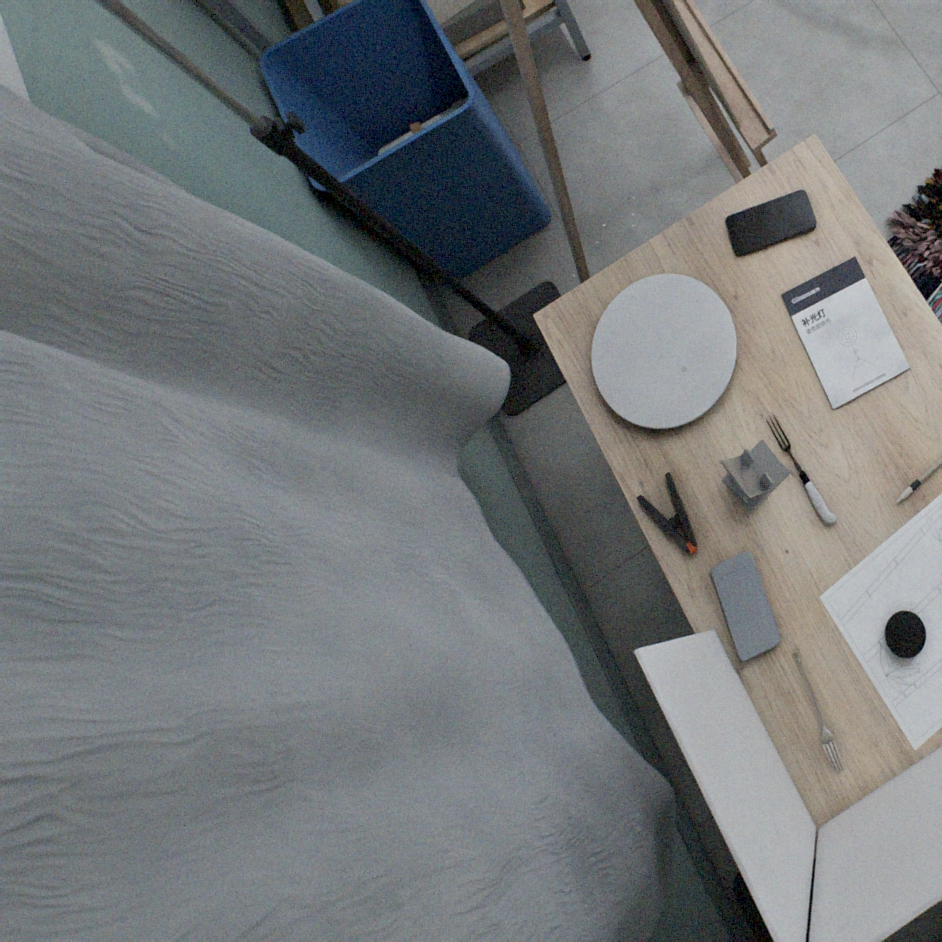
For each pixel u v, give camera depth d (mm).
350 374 796
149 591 426
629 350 1143
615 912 684
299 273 706
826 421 1137
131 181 557
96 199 527
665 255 1212
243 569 504
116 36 1112
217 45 1458
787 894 687
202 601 461
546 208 1989
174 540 454
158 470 472
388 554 704
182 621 442
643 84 2140
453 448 1011
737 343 1171
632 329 1152
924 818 787
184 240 592
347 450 756
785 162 1254
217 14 1546
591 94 2134
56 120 642
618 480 1117
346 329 768
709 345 1143
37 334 494
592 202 2044
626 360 1139
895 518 1097
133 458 458
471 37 1950
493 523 1490
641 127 2104
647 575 1784
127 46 1127
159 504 453
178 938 334
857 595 1069
